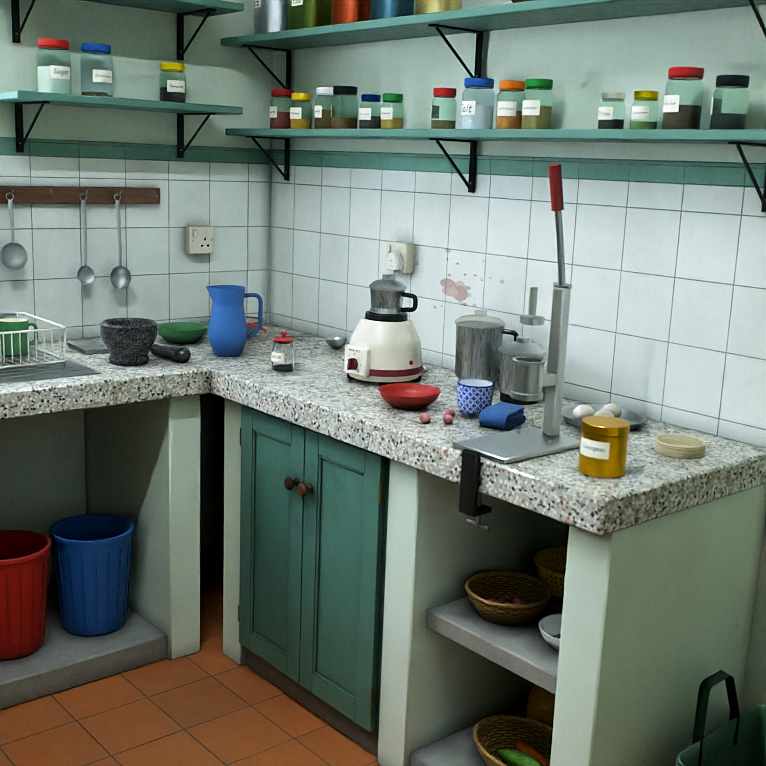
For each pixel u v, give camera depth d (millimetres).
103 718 2670
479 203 2805
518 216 2703
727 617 2228
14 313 2855
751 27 2164
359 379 2713
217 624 3231
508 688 2637
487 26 2620
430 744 2473
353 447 2428
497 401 2576
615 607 1942
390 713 2452
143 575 3061
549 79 2470
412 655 2380
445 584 2409
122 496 3114
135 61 3164
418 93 2955
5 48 2910
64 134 3064
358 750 2570
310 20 3011
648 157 2391
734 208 2228
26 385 2548
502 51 2696
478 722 2448
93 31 3063
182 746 2557
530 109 2479
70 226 3118
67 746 2538
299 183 3422
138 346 2808
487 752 2324
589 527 1868
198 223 3397
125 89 3160
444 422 2330
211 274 3464
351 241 3245
